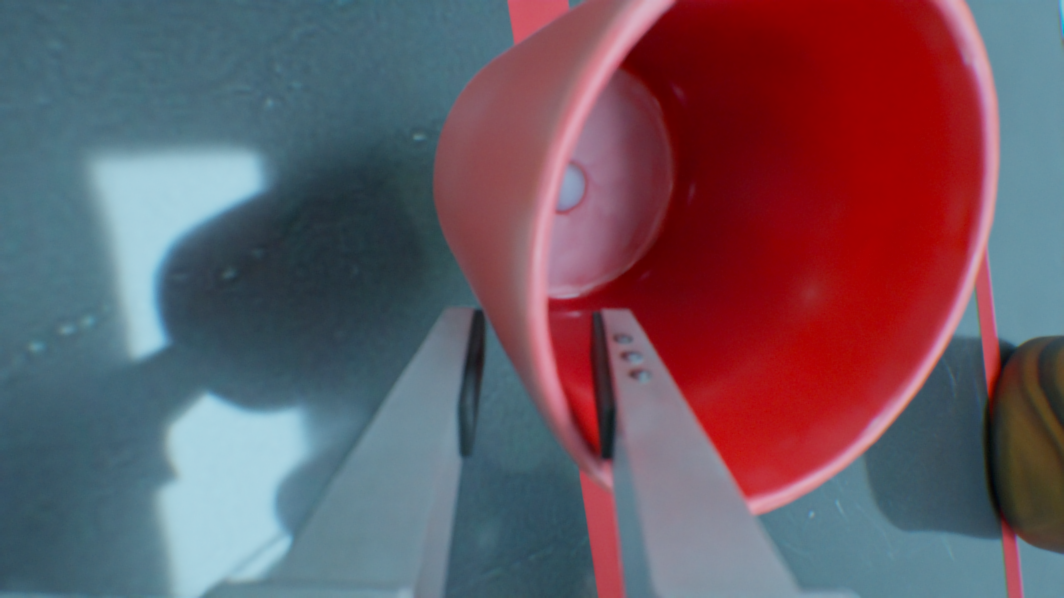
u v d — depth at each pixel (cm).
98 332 19.1
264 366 21.8
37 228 18.3
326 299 23.2
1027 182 66.8
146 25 20.1
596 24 10.2
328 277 23.2
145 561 19.5
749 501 14.0
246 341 21.5
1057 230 72.1
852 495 43.6
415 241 25.3
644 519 8.5
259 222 21.9
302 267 22.7
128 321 19.6
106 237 19.3
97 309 19.1
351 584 7.2
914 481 49.0
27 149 18.3
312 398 22.7
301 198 22.8
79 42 19.1
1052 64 73.8
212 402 20.8
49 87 18.6
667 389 11.2
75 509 18.6
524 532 27.8
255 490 21.5
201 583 20.4
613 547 30.7
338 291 23.4
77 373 18.7
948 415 53.0
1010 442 55.2
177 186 20.5
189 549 20.3
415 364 11.8
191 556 20.3
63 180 18.7
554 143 9.9
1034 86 69.6
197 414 20.6
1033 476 53.9
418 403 10.7
